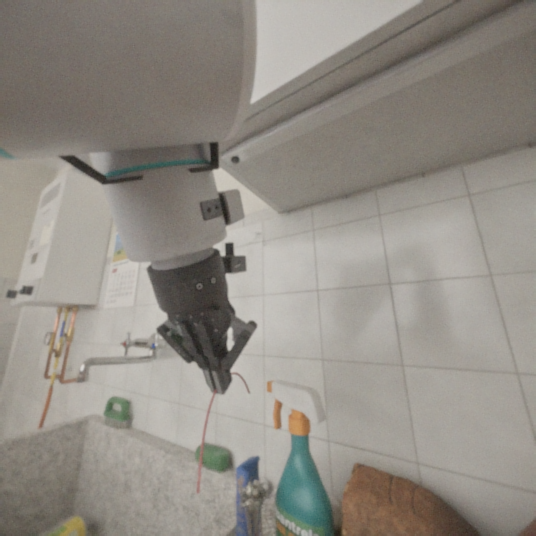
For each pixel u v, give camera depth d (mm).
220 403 623
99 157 177
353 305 499
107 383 921
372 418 438
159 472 626
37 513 721
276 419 372
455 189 446
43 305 1099
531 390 343
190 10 91
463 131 378
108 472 736
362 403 451
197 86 107
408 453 400
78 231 1075
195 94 109
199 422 646
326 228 569
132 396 822
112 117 103
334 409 475
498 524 332
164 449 640
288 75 300
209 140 147
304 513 299
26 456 719
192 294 218
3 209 1662
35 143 101
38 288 935
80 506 774
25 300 974
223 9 95
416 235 464
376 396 442
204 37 97
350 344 485
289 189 536
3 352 1561
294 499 312
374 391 445
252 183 512
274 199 578
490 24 234
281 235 635
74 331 1060
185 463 588
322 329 522
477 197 426
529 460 330
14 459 698
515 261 381
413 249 462
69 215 1055
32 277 1011
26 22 73
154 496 618
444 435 381
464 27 245
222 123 131
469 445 364
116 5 81
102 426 805
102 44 84
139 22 85
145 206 181
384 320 462
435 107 335
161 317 831
